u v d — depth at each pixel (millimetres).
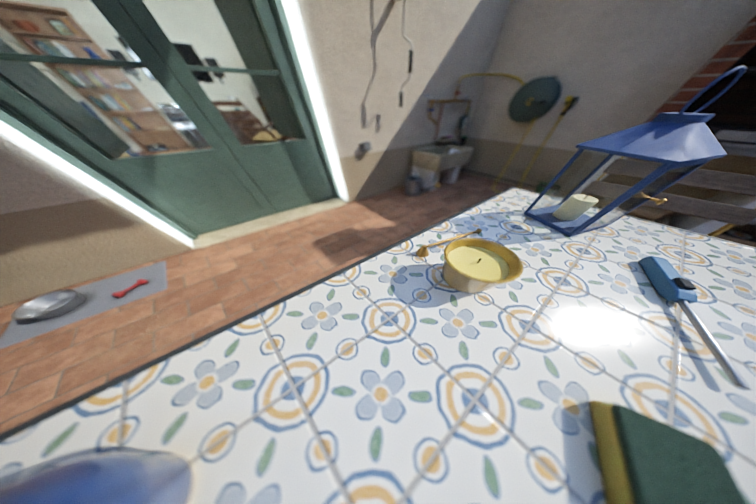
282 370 202
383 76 1323
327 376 198
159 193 1170
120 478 105
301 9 900
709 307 265
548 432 165
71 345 827
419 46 1330
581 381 195
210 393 186
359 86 1275
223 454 154
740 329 240
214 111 1072
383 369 203
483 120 2153
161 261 1249
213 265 1220
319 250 1341
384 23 1125
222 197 1390
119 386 190
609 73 1394
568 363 208
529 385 192
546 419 172
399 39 1228
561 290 287
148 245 1174
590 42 1370
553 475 146
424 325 242
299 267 1207
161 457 134
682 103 1002
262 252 1322
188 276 1144
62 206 874
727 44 845
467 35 1488
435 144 2151
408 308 262
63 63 749
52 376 734
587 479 145
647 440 142
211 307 976
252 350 218
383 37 1169
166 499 116
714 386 192
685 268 325
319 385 192
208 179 1268
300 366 205
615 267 327
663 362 209
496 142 2199
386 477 145
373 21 1088
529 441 161
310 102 1283
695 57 1151
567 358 212
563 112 1646
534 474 147
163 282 1101
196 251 1328
